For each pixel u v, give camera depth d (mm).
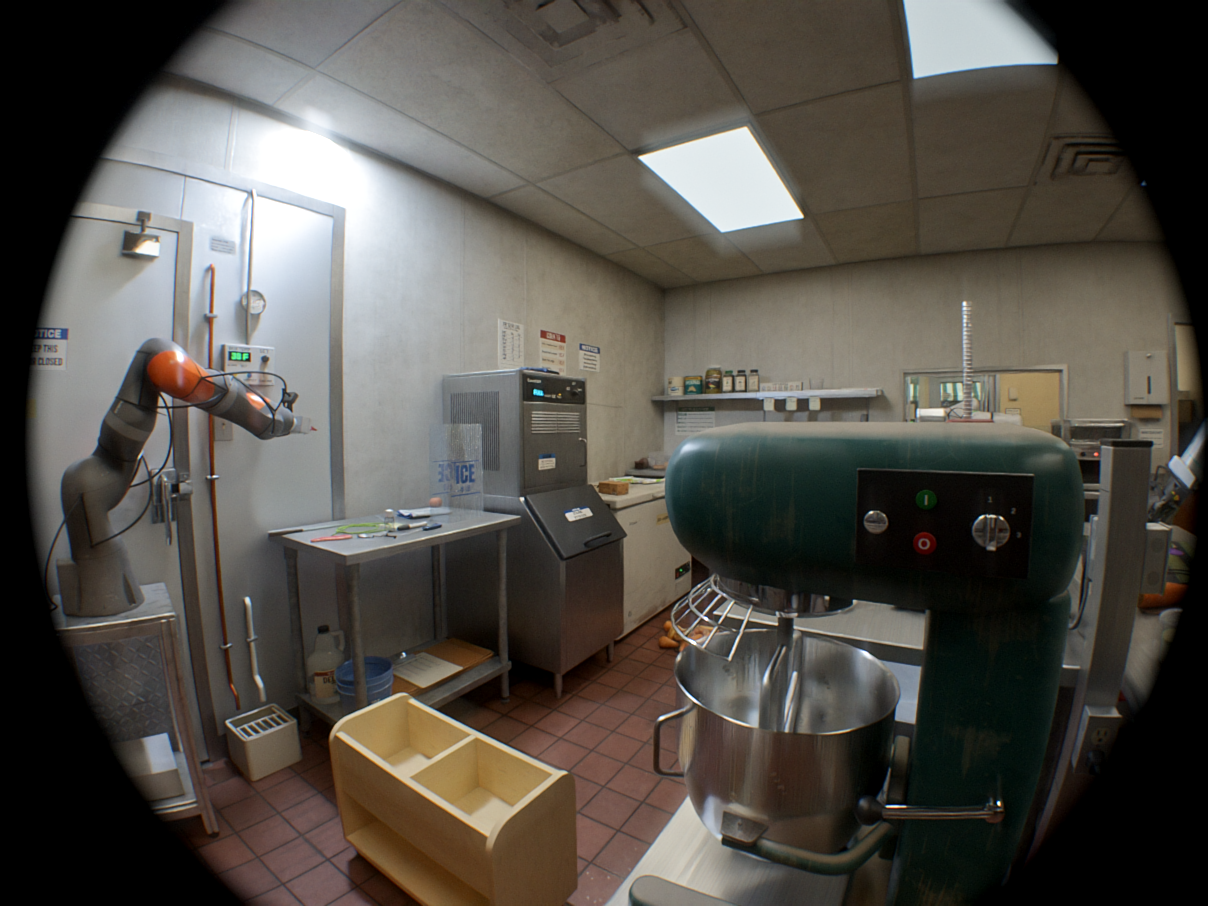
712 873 766
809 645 860
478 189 2748
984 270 3507
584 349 3781
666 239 3557
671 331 4879
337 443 2196
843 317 4065
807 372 4233
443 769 1267
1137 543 629
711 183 2659
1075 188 2374
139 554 1548
